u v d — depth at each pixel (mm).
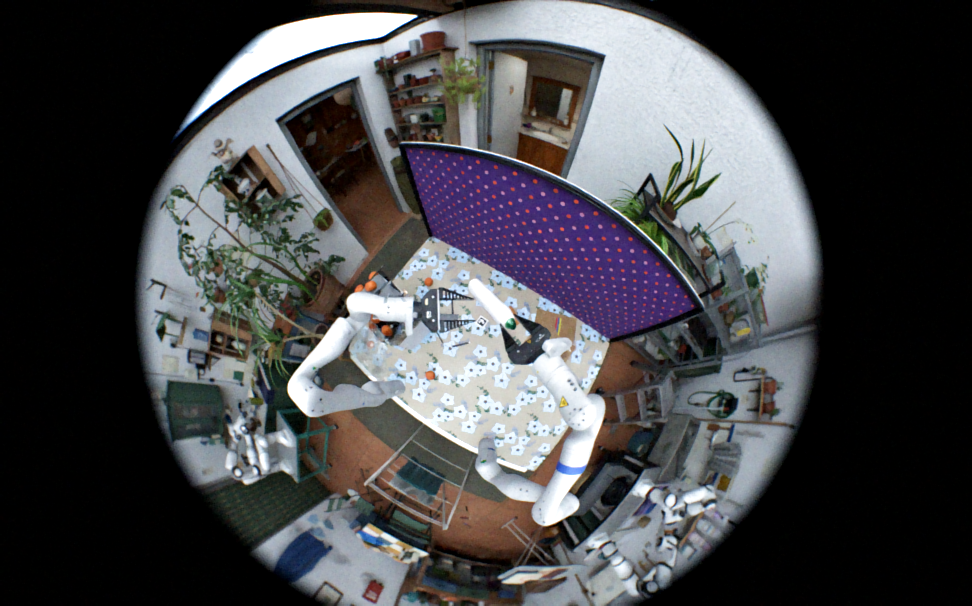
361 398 464
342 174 2146
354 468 1095
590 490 774
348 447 1213
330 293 1262
